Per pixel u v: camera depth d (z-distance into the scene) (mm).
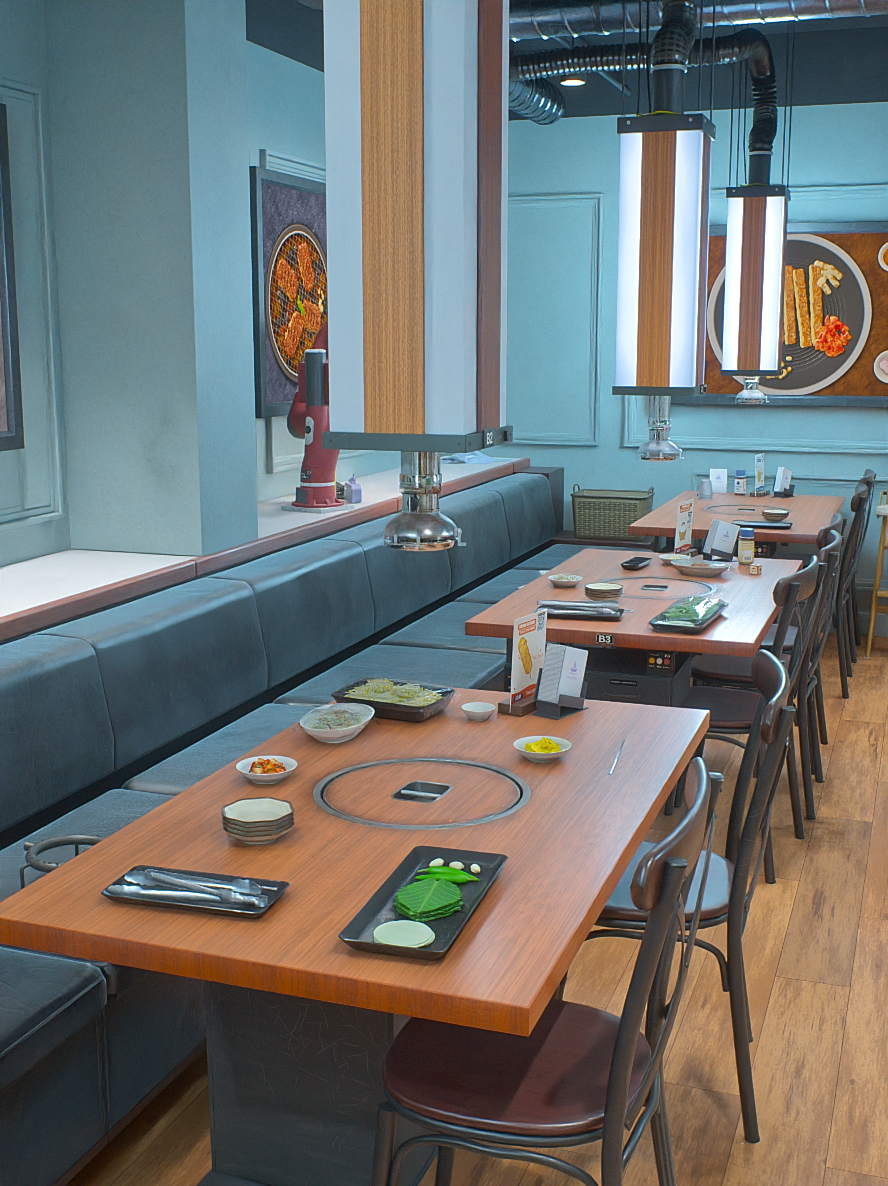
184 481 4264
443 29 2133
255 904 1990
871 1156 2639
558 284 7444
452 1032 2205
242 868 2152
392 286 2227
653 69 4201
